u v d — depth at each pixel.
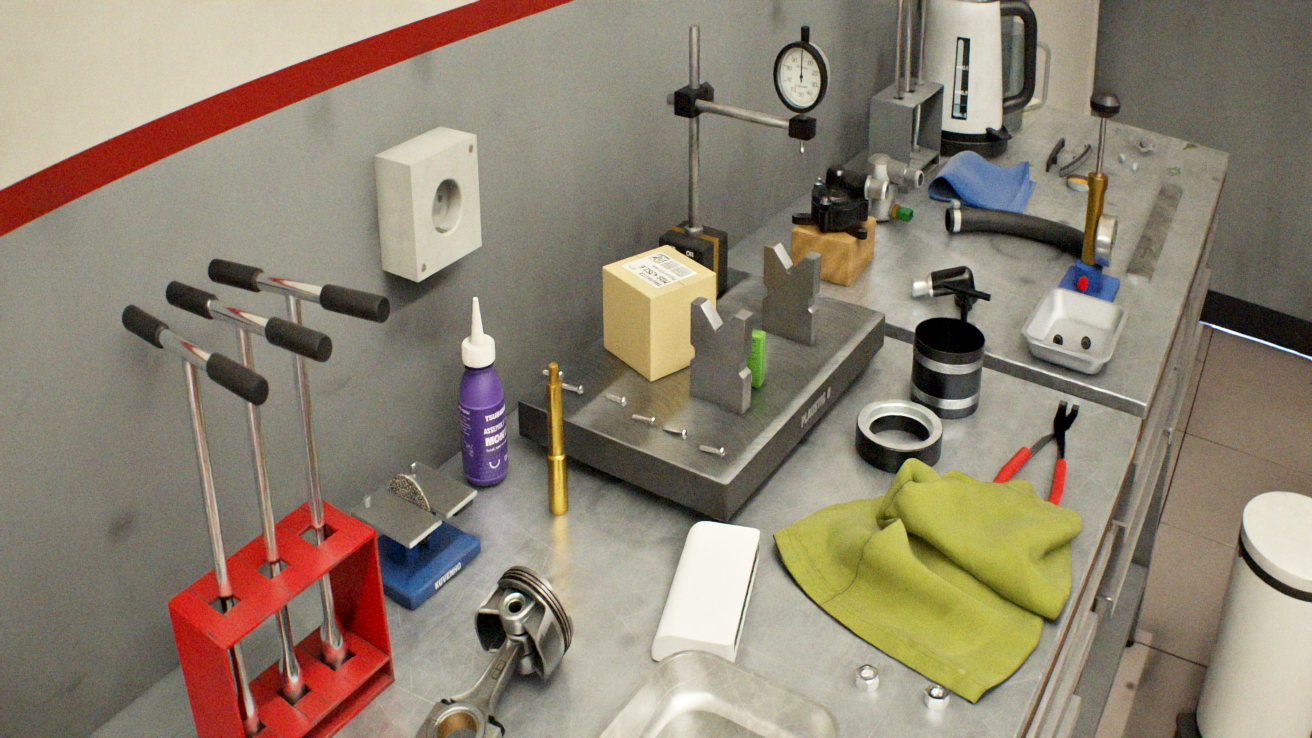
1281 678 1.759
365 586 0.821
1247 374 3.273
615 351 1.164
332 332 0.942
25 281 0.672
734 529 0.963
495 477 1.055
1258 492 2.738
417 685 0.838
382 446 1.022
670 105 1.339
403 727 0.801
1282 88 3.187
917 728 0.801
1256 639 1.782
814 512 0.997
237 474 0.875
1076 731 1.837
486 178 1.080
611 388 1.111
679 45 1.331
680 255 1.174
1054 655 0.880
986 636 0.868
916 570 0.896
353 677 0.809
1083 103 3.479
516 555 0.975
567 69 1.156
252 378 0.621
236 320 0.706
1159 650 2.268
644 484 1.031
